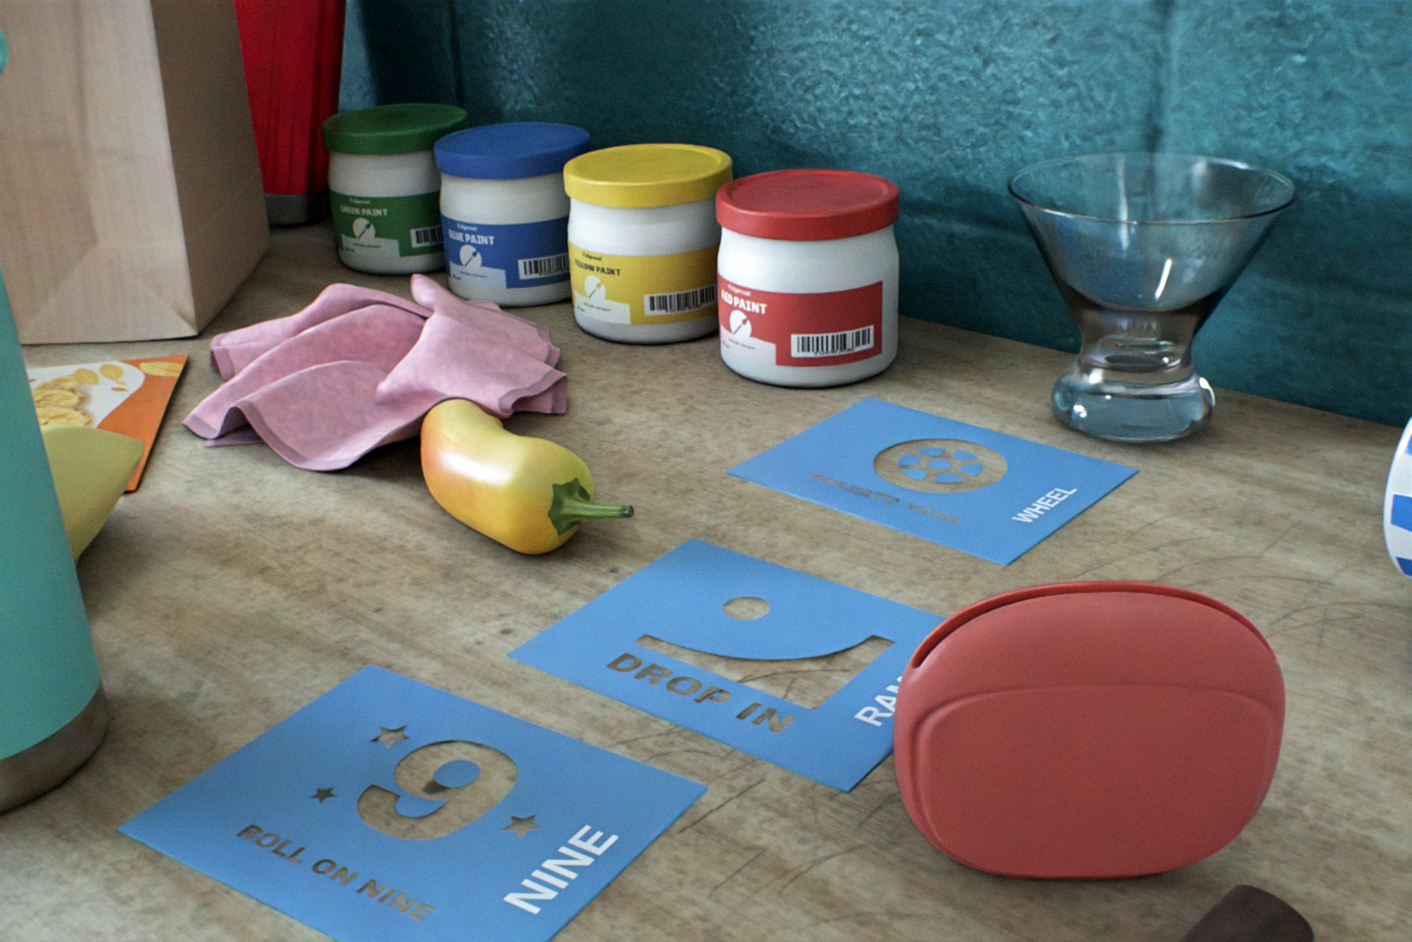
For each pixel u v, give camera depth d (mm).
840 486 583
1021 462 594
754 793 413
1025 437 618
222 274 802
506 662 478
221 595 524
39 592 408
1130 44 637
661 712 447
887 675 461
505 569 533
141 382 700
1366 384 620
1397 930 356
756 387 678
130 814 415
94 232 752
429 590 521
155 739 447
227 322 786
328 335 690
